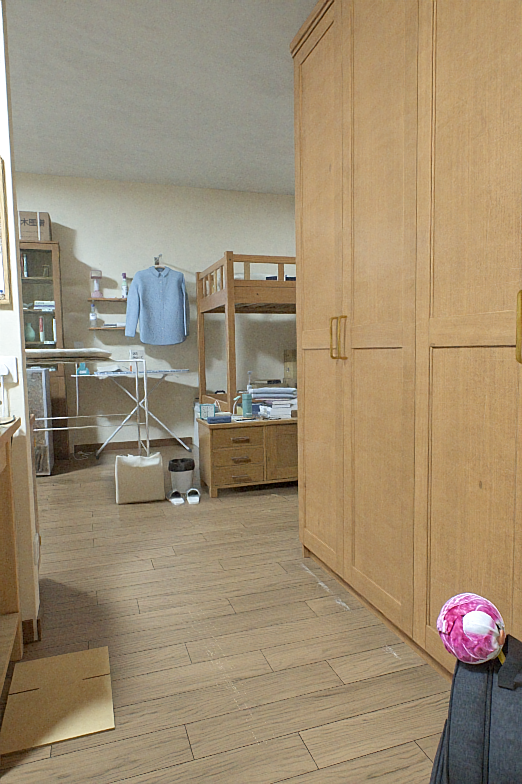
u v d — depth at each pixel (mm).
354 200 1833
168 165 4695
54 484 3918
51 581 2250
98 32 2729
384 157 1643
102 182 5040
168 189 5245
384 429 1714
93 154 4405
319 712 1410
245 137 4107
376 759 1246
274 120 3812
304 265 2265
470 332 1303
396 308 1618
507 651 964
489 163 1229
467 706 862
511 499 1210
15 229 1692
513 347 1185
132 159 4534
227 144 4240
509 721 830
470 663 928
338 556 2059
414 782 1178
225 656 1676
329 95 1975
